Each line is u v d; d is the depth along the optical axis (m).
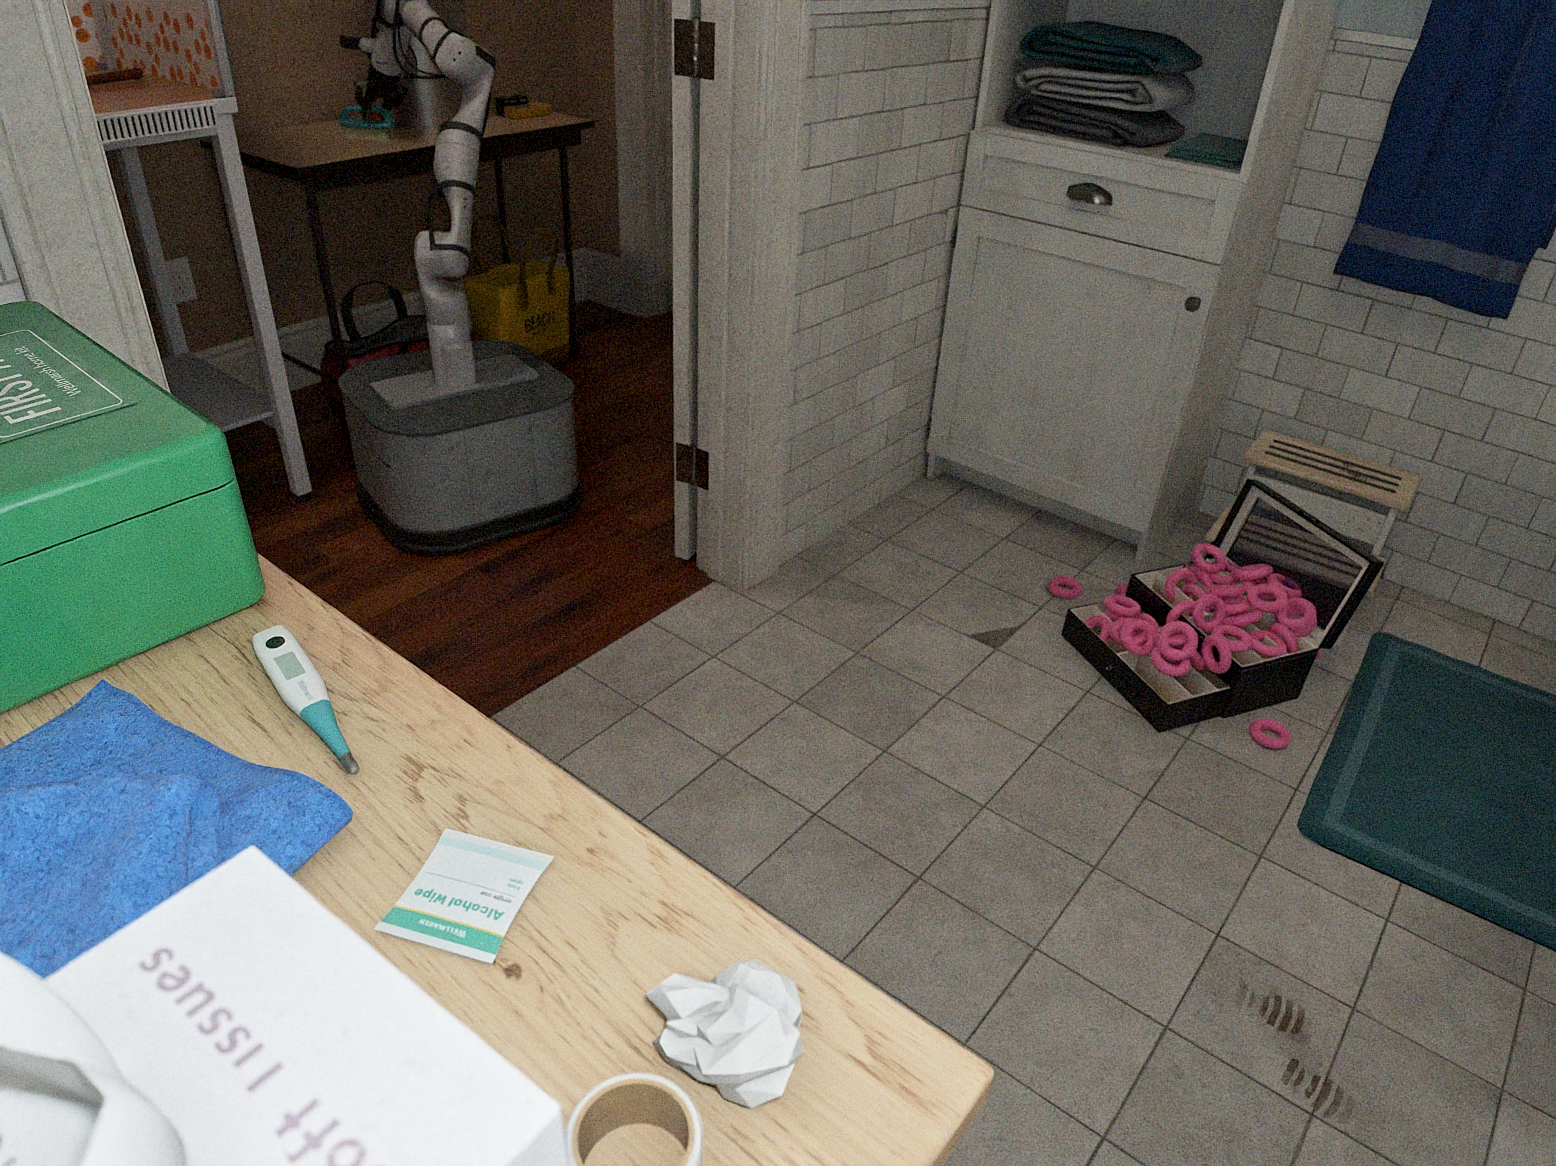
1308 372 2.307
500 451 2.239
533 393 2.310
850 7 1.753
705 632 2.096
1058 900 1.565
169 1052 0.215
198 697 0.498
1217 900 1.575
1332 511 2.198
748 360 1.942
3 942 0.348
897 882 1.582
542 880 0.417
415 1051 0.220
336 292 2.999
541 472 2.328
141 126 1.834
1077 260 2.184
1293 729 1.921
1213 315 2.080
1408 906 1.574
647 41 3.136
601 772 1.752
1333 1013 1.411
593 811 0.450
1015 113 2.236
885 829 1.673
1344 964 1.481
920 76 2.004
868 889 1.569
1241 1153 1.241
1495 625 2.246
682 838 1.638
